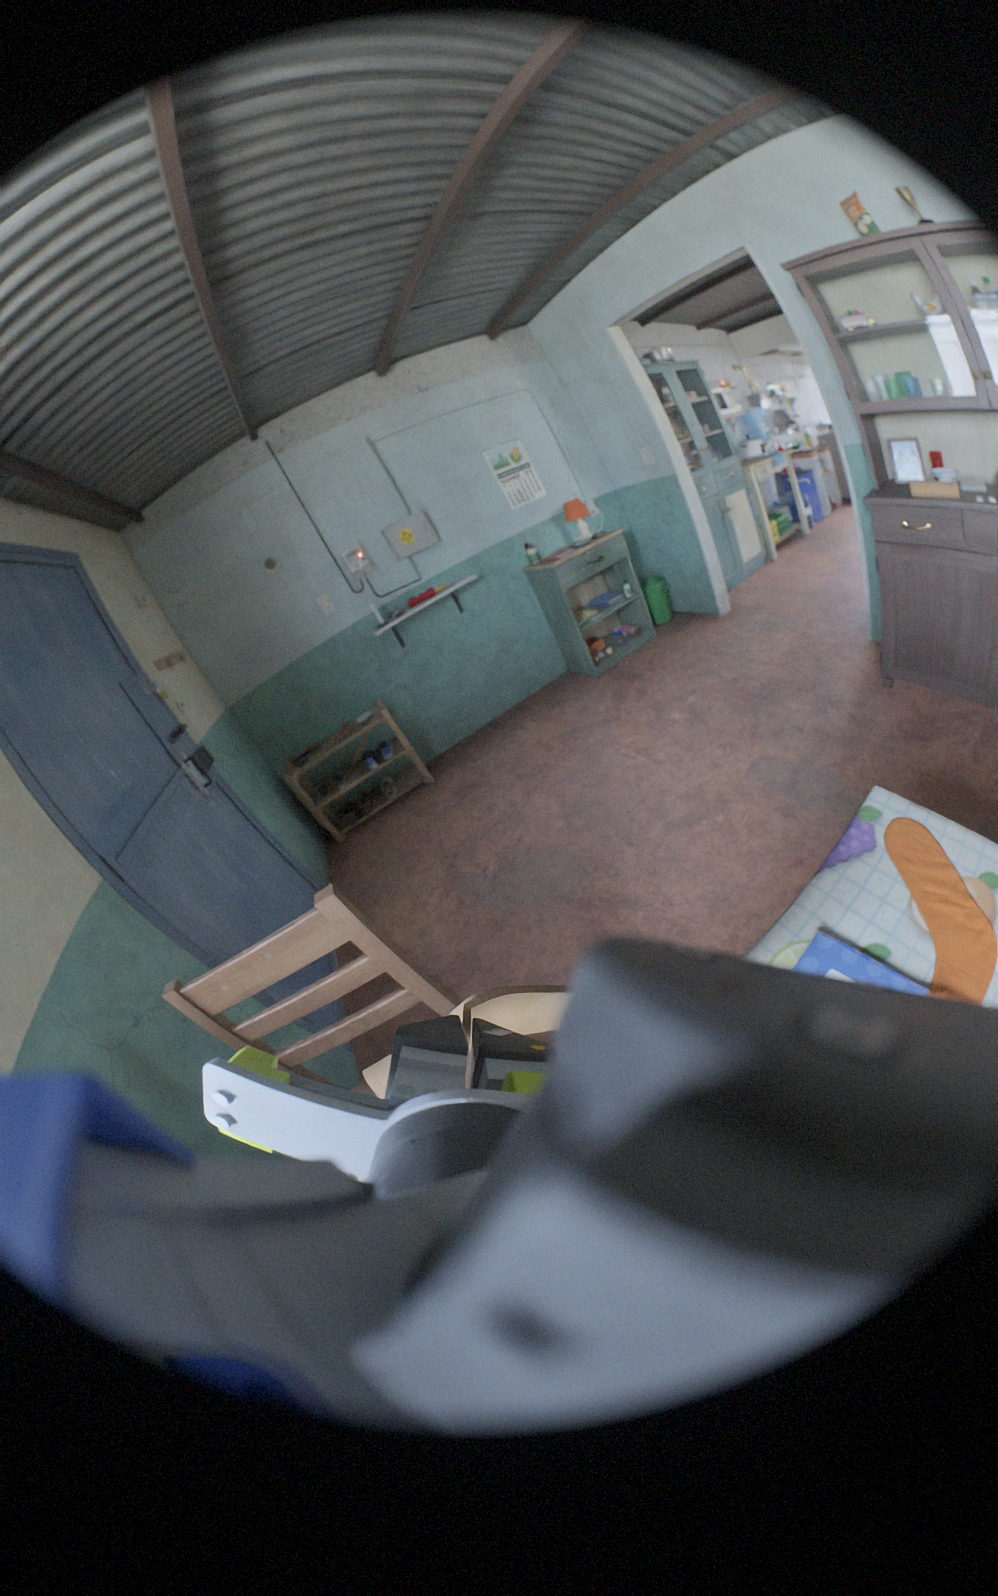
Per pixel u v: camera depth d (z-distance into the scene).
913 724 0.975
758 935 0.861
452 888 1.632
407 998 0.592
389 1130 0.073
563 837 1.590
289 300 0.857
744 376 2.547
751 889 0.987
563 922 1.255
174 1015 0.604
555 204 0.684
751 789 1.278
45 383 0.444
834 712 1.289
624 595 2.563
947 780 0.736
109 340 0.499
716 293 1.614
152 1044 0.490
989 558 0.486
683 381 2.215
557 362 2.070
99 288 0.299
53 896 0.496
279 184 0.295
